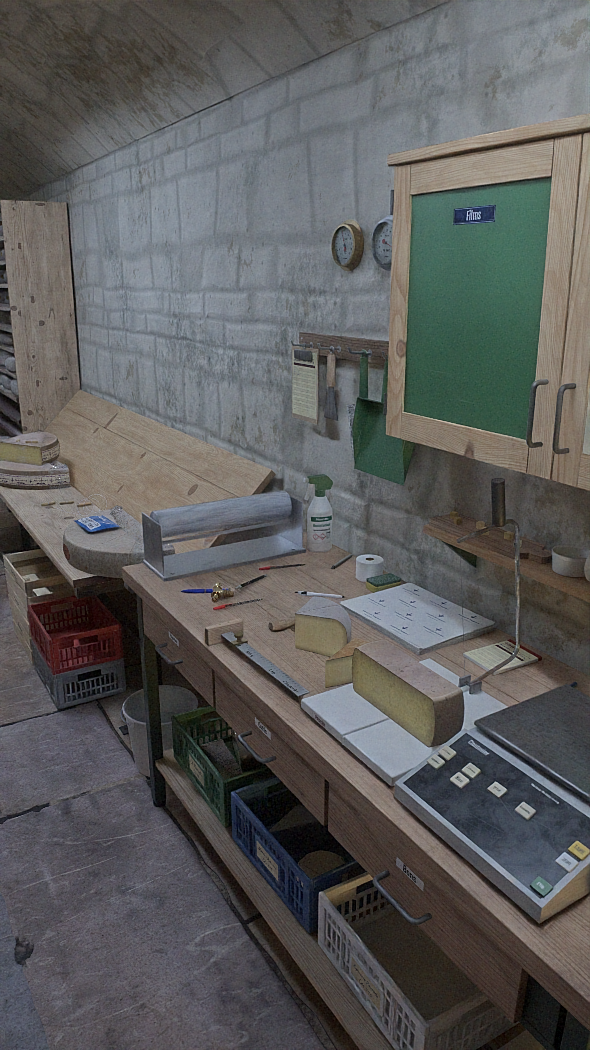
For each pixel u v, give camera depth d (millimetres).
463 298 1441
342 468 2458
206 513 2281
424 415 1594
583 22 1455
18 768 2726
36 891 2163
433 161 1440
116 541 2720
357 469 2200
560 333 1253
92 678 3140
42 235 4556
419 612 1951
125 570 2281
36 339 4701
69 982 1870
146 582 2187
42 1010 1792
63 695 3090
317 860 1938
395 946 1748
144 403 3961
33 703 3156
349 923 1785
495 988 1066
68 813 2495
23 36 3123
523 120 1624
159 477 3368
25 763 2756
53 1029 1743
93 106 3452
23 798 2565
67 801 2555
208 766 2182
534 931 999
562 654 1774
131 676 3384
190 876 2232
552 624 1788
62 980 1875
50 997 1826
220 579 2212
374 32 1972
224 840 2114
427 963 1701
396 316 1611
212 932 2032
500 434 1411
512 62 1623
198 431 3422
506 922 1015
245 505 2348
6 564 3649
